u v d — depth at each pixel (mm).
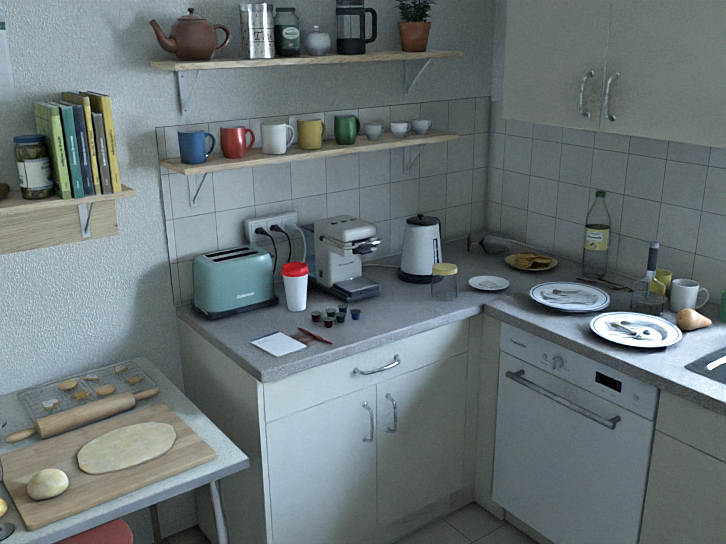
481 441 2679
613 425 2091
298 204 2653
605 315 2292
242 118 2444
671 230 2520
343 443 2299
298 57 2313
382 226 2914
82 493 1700
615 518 2223
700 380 1926
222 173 2444
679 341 2158
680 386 1910
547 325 2281
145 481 1745
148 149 2284
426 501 2617
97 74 2136
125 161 2251
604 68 2229
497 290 2578
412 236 2619
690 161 2413
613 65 2200
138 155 2270
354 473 2363
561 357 2264
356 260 2572
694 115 2026
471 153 3097
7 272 2134
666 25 2039
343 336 2217
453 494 2803
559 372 2284
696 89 2006
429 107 2895
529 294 2537
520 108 2531
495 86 3059
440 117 2943
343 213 2783
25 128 2060
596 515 2284
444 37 2858
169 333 2494
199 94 2334
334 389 2217
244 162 2259
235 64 2157
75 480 1748
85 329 2317
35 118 2037
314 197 2686
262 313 2398
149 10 2175
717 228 2384
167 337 2494
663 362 2029
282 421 2131
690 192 2435
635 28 2117
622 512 2196
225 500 2454
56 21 2035
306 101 2571
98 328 2341
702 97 1997
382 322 2317
